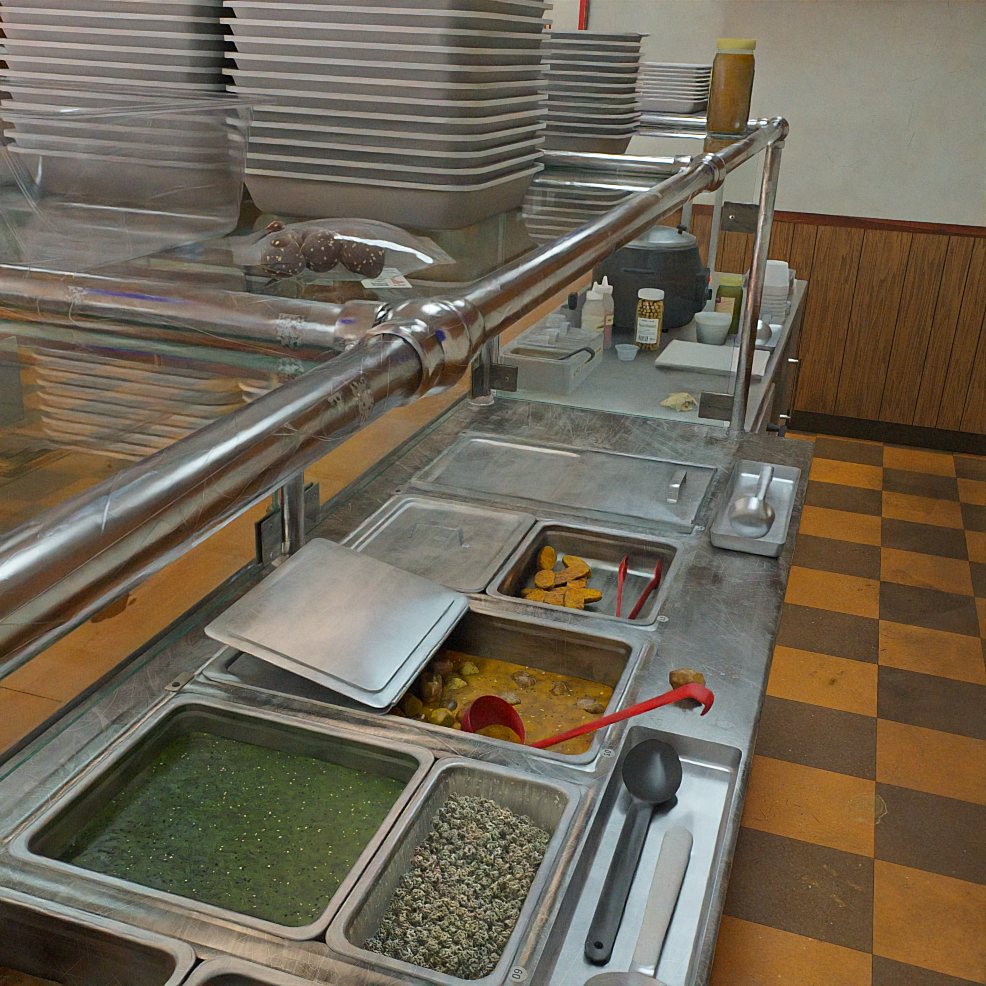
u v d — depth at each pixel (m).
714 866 1.149
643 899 1.104
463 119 0.853
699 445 2.380
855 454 5.100
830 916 2.360
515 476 2.166
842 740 2.965
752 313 2.315
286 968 1.007
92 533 0.302
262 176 0.924
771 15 4.800
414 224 0.906
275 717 1.366
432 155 0.865
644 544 1.917
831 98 4.837
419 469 2.178
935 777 2.832
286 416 0.399
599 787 1.268
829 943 2.289
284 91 0.884
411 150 0.868
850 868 2.501
